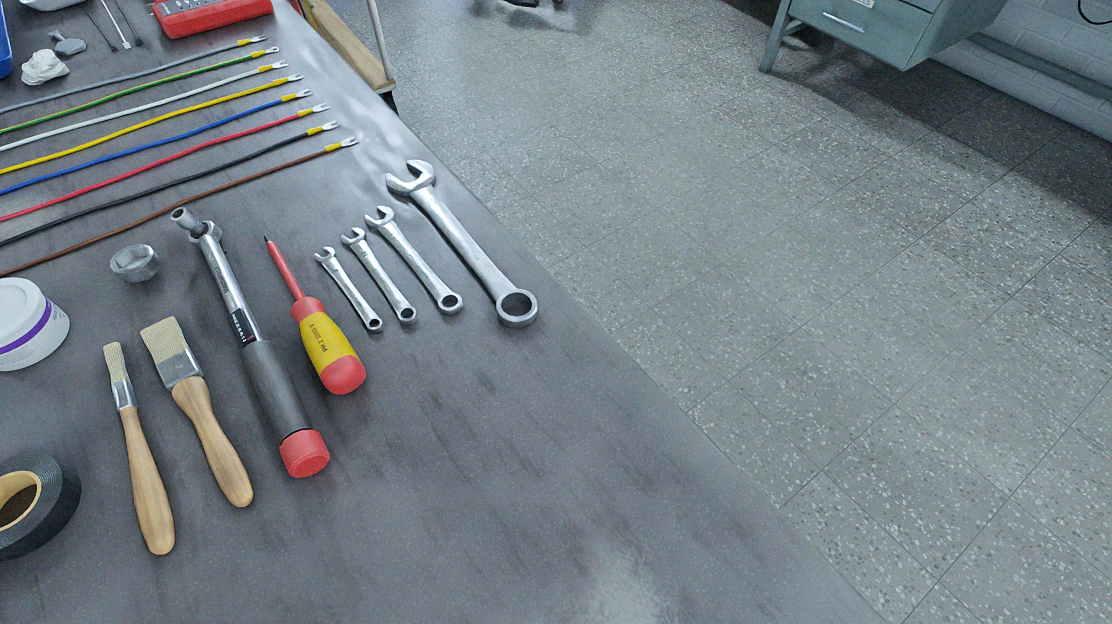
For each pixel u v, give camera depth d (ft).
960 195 6.145
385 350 1.510
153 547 1.171
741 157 6.498
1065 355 4.882
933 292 5.297
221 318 1.567
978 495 4.120
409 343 1.525
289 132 2.091
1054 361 4.842
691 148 6.588
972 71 7.574
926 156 6.556
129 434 1.320
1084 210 6.024
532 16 8.511
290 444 1.248
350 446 1.343
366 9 8.576
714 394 4.601
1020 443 4.374
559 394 1.436
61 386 1.431
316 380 1.451
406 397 1.425
